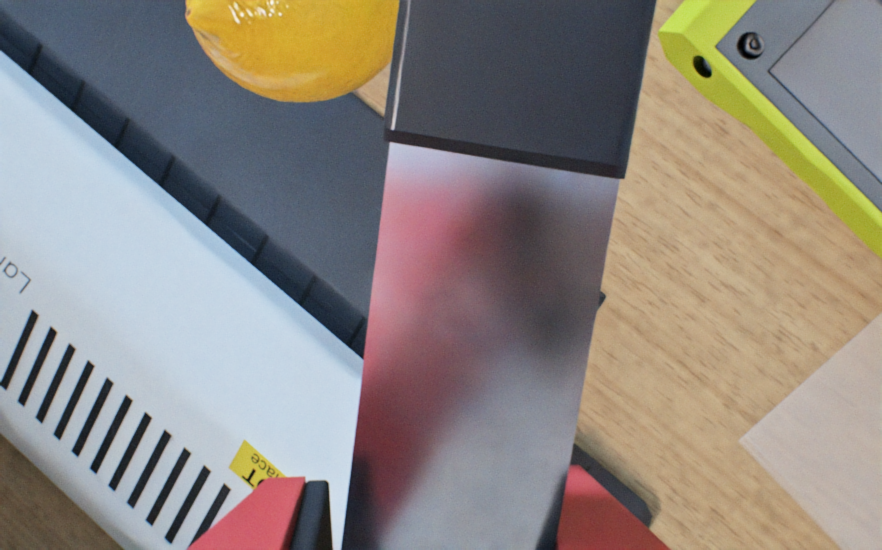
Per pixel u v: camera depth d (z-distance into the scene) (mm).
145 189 451
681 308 426
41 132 455
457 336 106
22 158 453
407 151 102
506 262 103
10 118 457
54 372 456
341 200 454
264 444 425
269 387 428
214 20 388
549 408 107
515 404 107
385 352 107
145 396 440
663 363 434
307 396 426
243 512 119
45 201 449
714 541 441
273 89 403
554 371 106
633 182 423
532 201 102
